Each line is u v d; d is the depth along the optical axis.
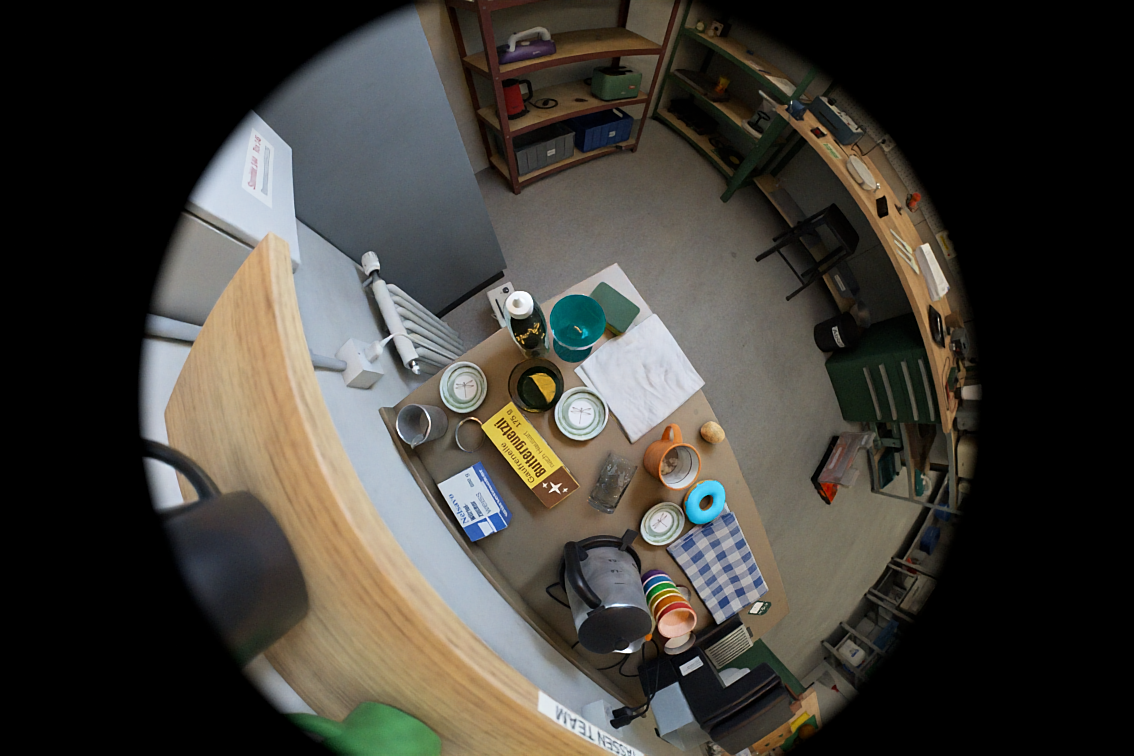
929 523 1.226
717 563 0.522
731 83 0.988
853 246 0.836
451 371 0.530
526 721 0.079
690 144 1.531
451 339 1.046
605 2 0.497
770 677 0.271
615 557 0.463
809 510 1.423
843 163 0.598
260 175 0.142
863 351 1.122
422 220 0.746
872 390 1.059
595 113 1.312
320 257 0.489
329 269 0.520
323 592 0.082
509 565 0.532
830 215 0.841
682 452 0.507
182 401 0.084
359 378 0.444
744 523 0.537
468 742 0.077
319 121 0.247
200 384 0.085
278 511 0.083
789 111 0.576
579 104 0.989
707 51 0.863
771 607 0.525
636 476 0.541
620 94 0.944
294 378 0.088
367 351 0.460
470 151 1.292
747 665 0.937
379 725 0.061
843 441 1.312
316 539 0.083
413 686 0.080
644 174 1.508
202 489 0.055
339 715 0.076
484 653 0.093
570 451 0.542
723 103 1.032
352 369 0.429
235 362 0.086
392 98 0.305
